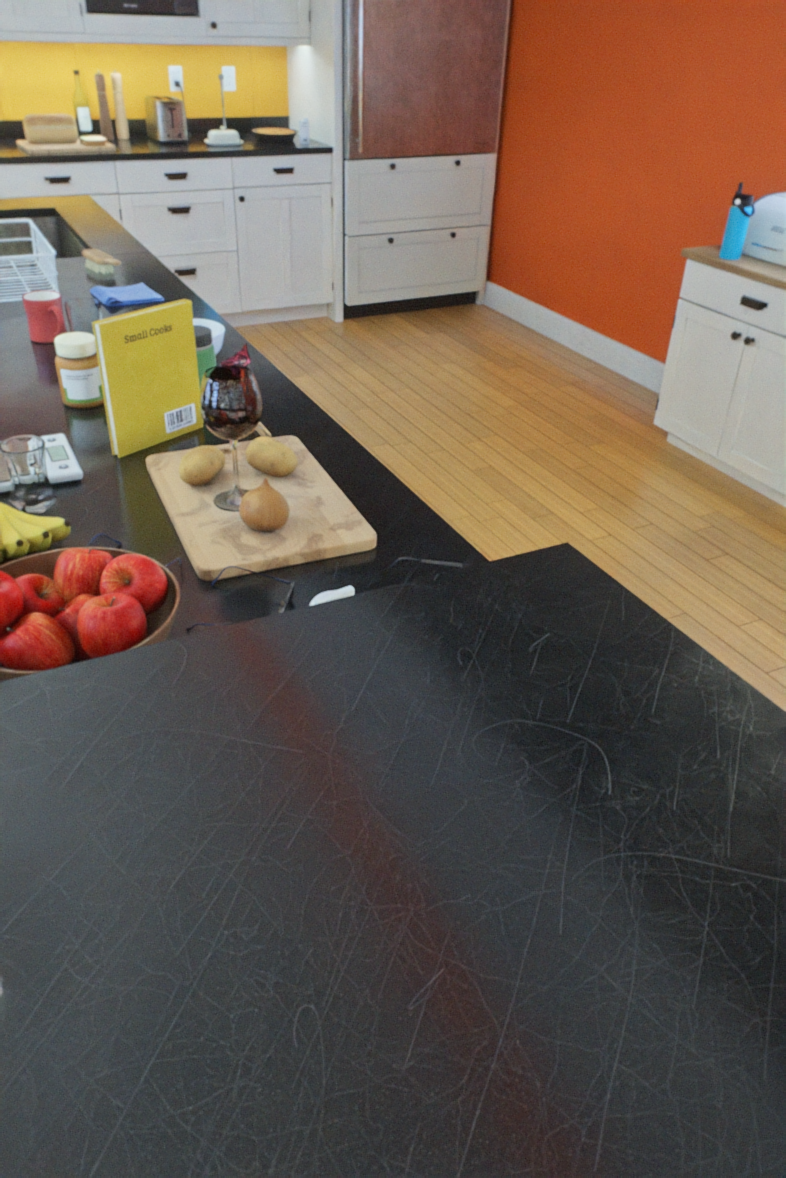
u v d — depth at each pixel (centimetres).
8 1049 57.8
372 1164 52.7
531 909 67.3
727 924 66.8
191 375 165.3
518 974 62.8
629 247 444.6
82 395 175.5
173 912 66.3
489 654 93.1
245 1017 59.8
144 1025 59.2
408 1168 52.6
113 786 76.5
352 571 130.3
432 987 61.9
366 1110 55.1
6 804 74.6
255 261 495.2
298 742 81.5
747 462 347.1
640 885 69.4
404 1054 58.0
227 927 65.4
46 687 87.0
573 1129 54.6
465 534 324.3
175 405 165.0
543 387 448.9
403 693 87.6
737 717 86.0
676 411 376.4
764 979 63.2
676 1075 57.5
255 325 519.7
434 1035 59.1
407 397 433.4
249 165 468.6
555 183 484.1
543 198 495.7
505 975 62.8
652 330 442.6
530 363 477.9
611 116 437.1
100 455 160.3
